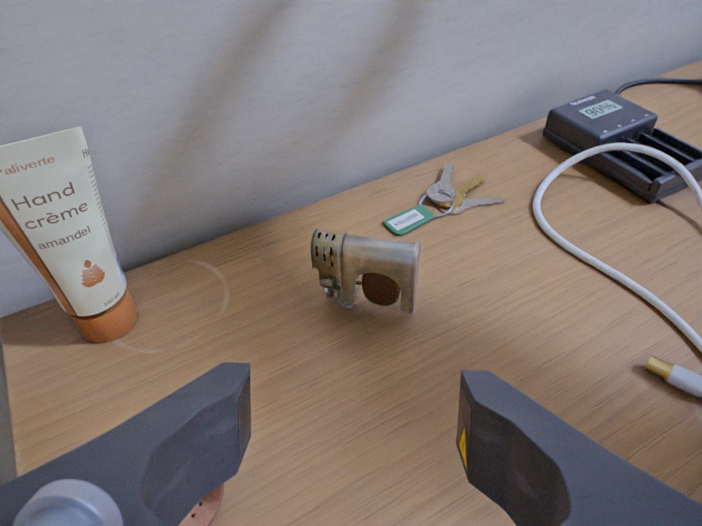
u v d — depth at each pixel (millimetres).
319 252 313
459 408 163
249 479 271
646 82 550
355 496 263
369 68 397
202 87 343
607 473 113
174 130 351
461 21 413
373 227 407
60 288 299
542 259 376
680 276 360
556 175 429
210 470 142
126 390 311
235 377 155
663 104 522
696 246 380
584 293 352
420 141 471
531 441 125
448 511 256
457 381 307
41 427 296
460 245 389
